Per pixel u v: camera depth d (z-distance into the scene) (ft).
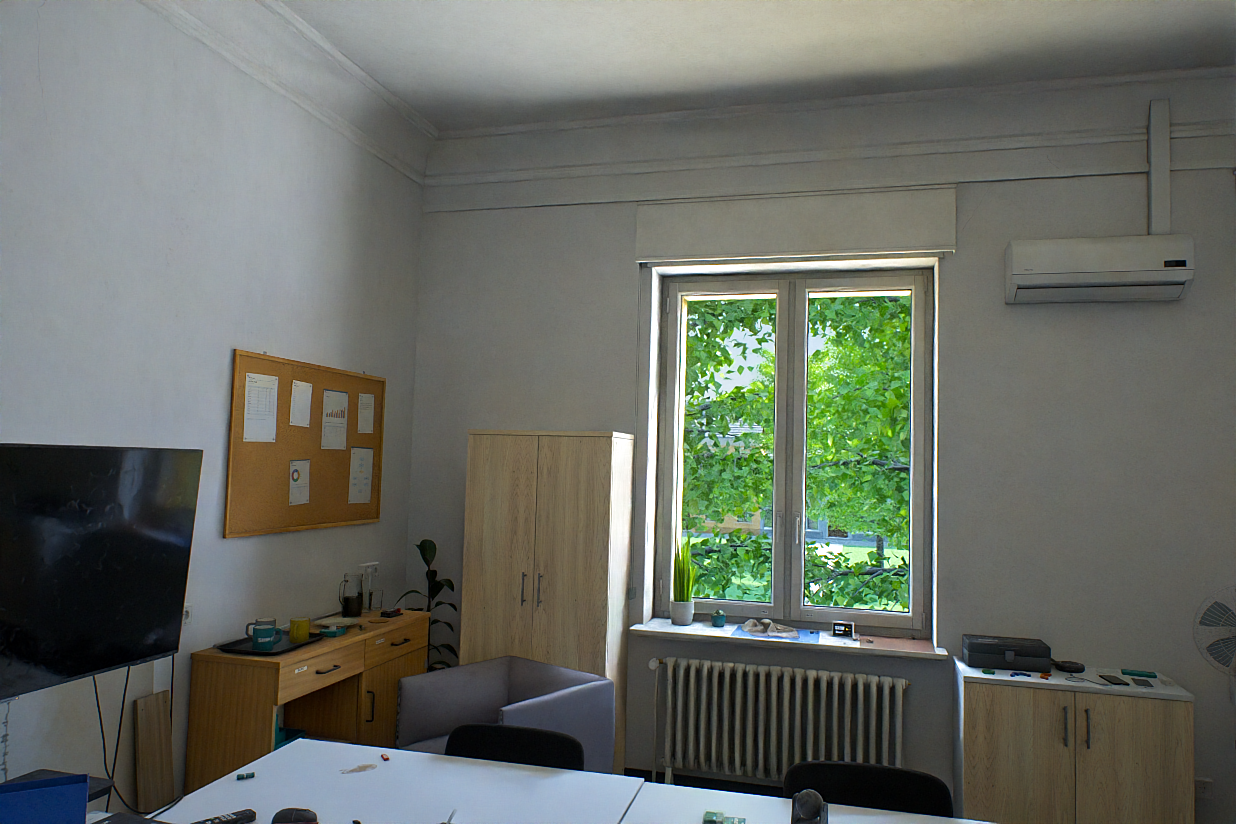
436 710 12.563
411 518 16.663
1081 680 12.445
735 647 14.854
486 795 8.079
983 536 13.925
